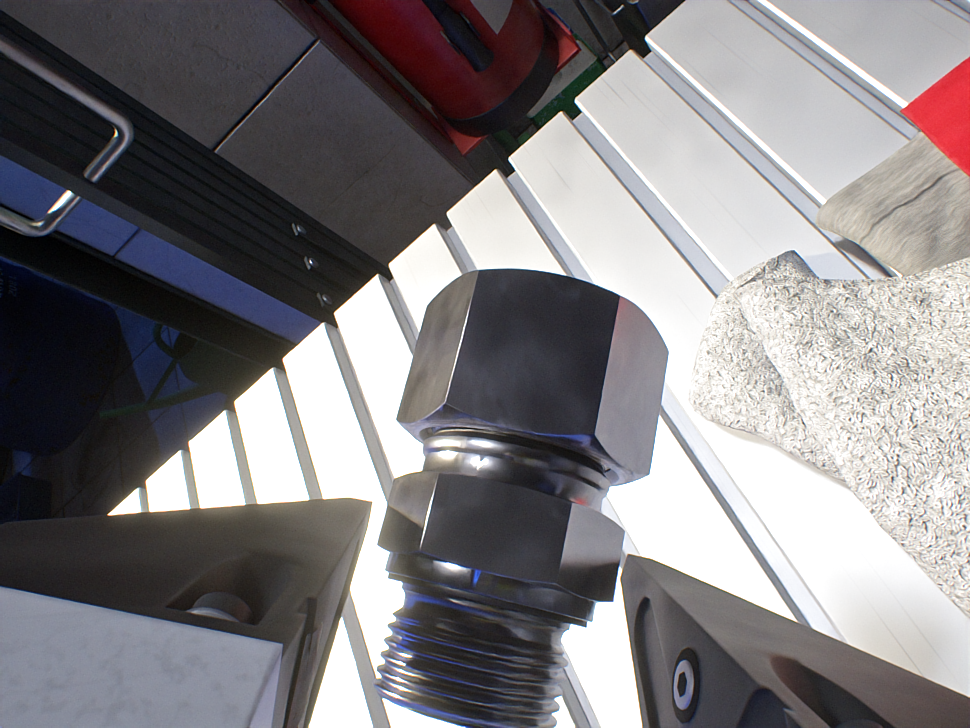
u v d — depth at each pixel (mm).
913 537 226
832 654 84
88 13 547
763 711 68
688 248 358
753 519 299
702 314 329
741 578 283
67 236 678
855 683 75
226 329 882
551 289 104
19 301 2200
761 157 352
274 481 455
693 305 333
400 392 419
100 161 465
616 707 293
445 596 97
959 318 239
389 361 433
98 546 68
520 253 403
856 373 247
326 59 644
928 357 238
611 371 101
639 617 108
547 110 1382
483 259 417
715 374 294
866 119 316
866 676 78
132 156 543
